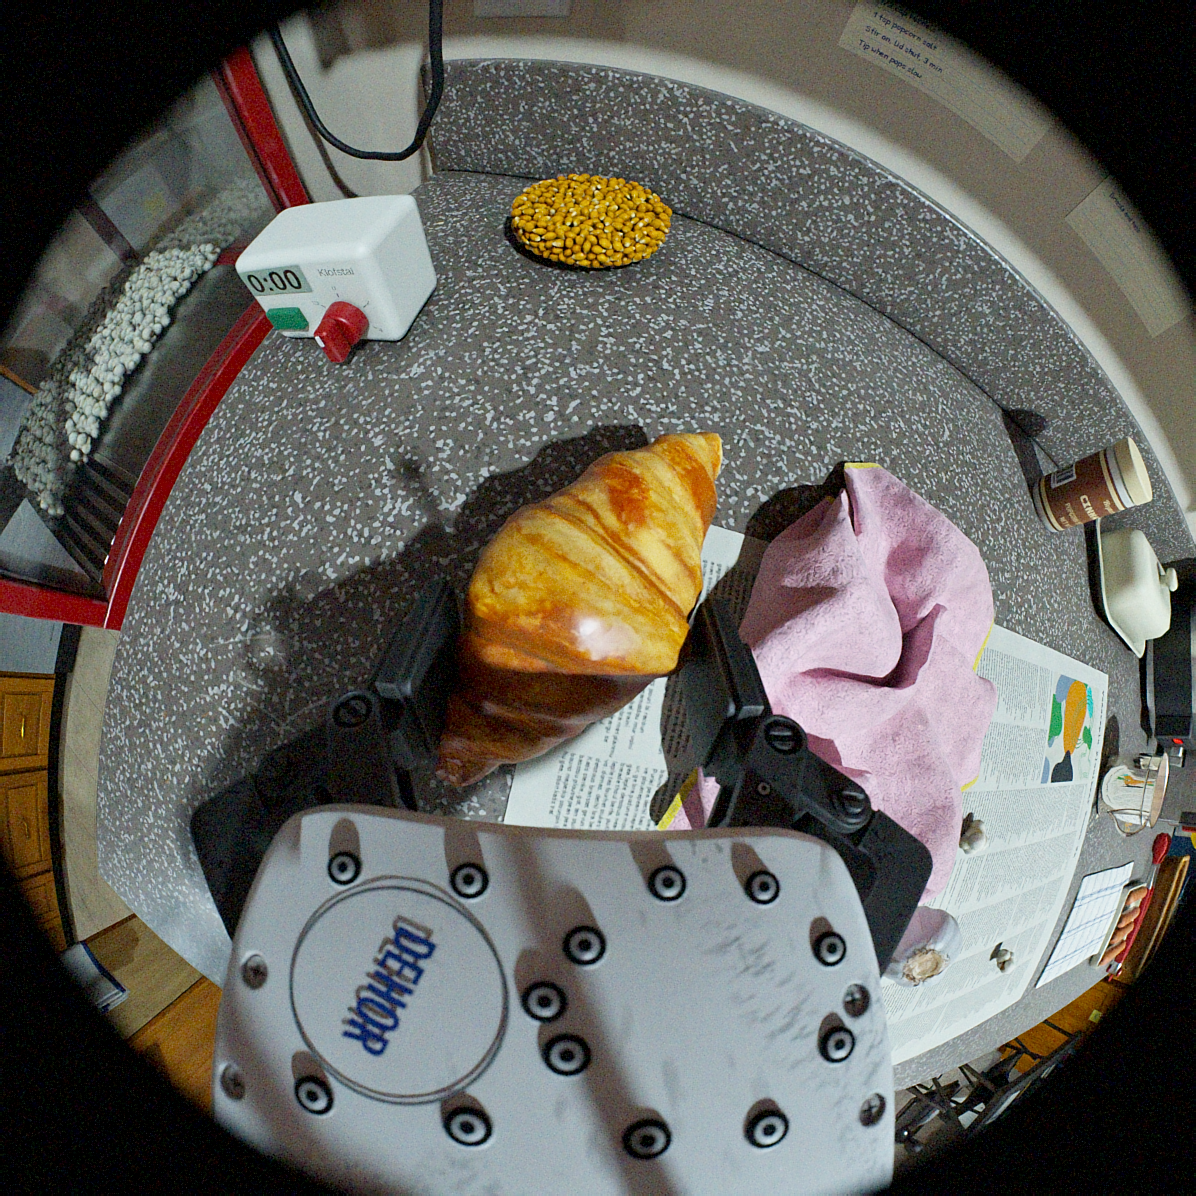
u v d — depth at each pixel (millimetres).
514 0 74
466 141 182
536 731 104
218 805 55
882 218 156
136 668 132
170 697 134
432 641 94
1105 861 178
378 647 153
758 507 182
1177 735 152
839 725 154
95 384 166
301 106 134
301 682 146
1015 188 88
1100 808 178
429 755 97
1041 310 138
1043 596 203
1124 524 215
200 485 153
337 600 154
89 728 770
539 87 135
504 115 159
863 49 63
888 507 172
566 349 186
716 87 123
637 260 188
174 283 188
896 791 149
